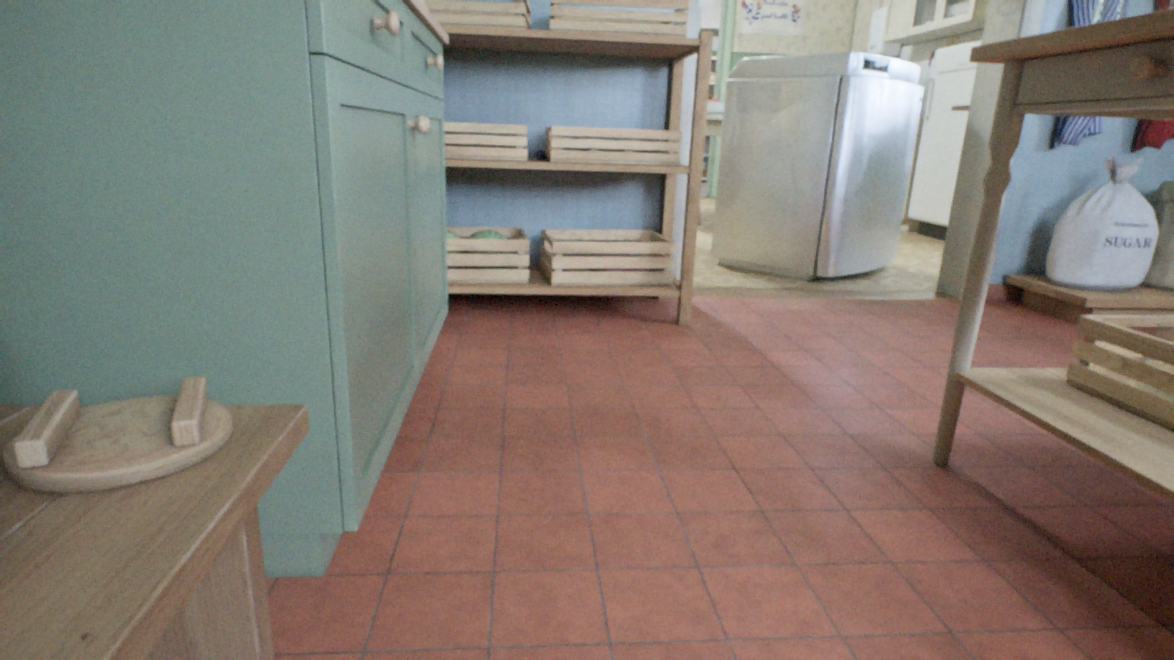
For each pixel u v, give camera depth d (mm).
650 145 2166
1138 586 994
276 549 932
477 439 1389
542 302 2531
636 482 1240
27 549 501
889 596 952
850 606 928
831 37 6868
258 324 842
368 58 978
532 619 881
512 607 902
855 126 2838
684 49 2159
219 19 745
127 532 526
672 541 1063
